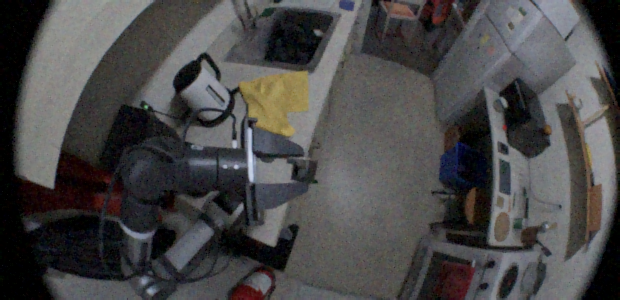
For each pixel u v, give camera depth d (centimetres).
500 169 69.0
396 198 138.0
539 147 55.3
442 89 152.4
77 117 16.9
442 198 135.8
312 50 93.8
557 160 41.5
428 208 133.7
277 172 55.1
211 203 36.3
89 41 7.1
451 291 55.6
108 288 18.0
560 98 37.5
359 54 185.9
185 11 43.1
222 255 110.6
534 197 55.2
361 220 133.4
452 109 133.3
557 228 28.4
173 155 14.3
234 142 22.3
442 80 154.2
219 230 33.3
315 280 118.0
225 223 34.4
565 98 32.2
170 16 38.1
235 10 69.2
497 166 69.9
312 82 65.9
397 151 151.1
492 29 68.0
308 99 63.1
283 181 54.2
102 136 27.9
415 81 177.2
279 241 128.6
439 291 66.5
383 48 194.3
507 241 54.8
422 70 183.4
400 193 139.2
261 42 83.8
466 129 133.5
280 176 54.7
